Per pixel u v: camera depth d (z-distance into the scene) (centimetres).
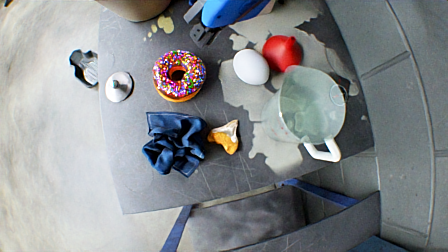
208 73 44.6
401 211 35.0
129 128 42.2
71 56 115.6
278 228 99.7
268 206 100.8
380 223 43.9
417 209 29.2
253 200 100.7
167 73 39.8
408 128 32.7
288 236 41.7
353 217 43.1
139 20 43.6
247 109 44.3
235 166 42.8
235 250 40.6
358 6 37.8
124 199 40.3
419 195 29.1
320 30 48.0
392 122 37.9
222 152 42.9
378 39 35.7
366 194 51.3
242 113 44.1
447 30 15.7
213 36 29.8
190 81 39.5
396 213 36.9
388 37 32.3
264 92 44.9
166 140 38.9
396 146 37.4
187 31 45.5
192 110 43.5
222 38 45.8
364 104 46.6
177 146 39.2
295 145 44.1
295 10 48.2
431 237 22.2
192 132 38.0
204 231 97.2
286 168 43.4
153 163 38.2
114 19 44.8
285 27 47.3
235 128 43.0
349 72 47.2
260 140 43.7
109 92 41.9
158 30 45.1
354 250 40.3
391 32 30.8
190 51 44.9
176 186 41.5
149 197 40.8
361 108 46.3
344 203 55.5
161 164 37.6
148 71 43.8
